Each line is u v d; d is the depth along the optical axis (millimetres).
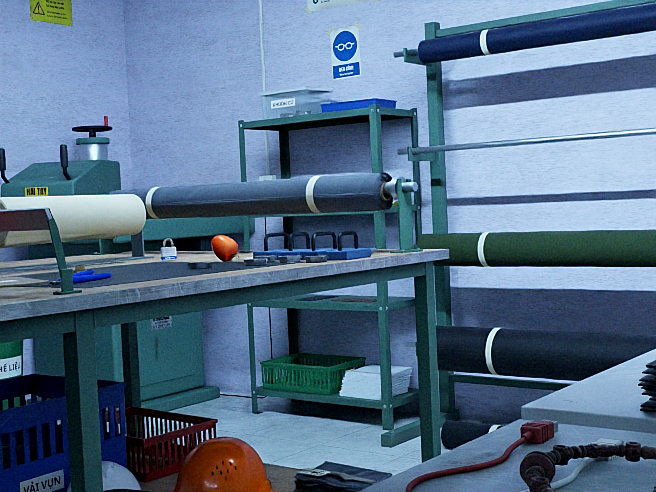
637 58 3786
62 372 4854
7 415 2474
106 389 2735
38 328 1619
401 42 4437
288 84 4853
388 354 4188
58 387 2955
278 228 4949
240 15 5019
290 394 4518
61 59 5212
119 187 4925
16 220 1729
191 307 1901
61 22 5213
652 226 3790
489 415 4276
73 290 1695
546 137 3710
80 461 1694
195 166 5281
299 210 2725
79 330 1685
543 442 719
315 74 4747
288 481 2776
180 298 1877
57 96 5189
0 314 1524
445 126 4324
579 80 3934
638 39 3780
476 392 4309
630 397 866
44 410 2567
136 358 3356
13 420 2488
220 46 5117
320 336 4826
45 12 5132
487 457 688
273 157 4941
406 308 4507
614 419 801
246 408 4787
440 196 4222
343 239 4703
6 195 4437
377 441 4009
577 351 3604
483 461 678
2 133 4920
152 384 4791
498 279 4210
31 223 1707
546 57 4015
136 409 3280
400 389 4375
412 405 4519
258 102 4980
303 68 4790
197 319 5042
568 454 636
